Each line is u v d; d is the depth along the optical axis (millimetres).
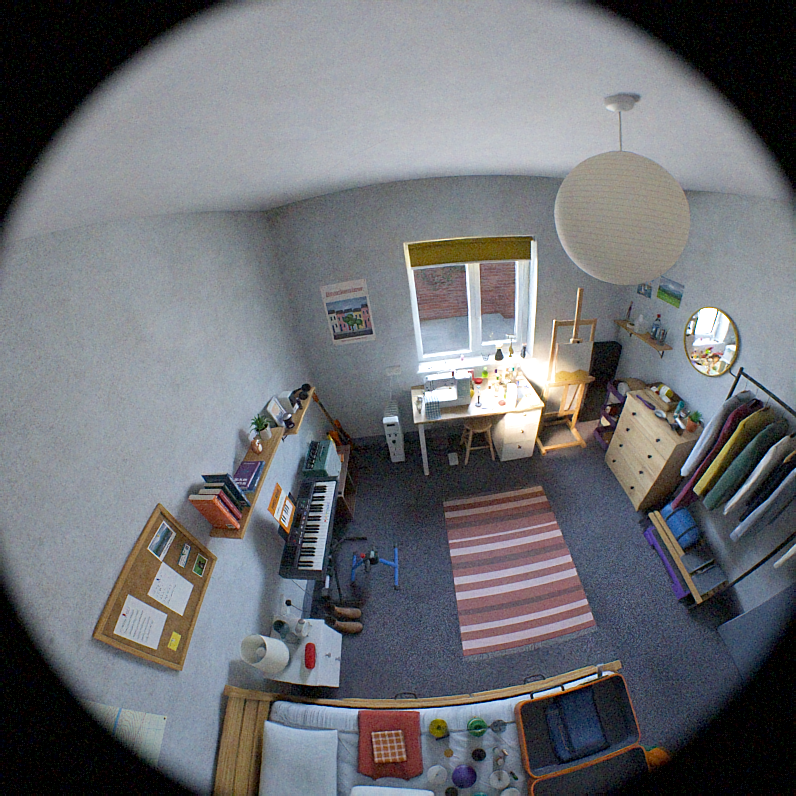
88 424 606
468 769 649
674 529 1642
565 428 3196
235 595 1165
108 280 676
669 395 1888
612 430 2870
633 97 353
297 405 2163
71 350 548
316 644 1266
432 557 2203
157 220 879
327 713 951
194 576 932
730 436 1142
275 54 238
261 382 1874
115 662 431
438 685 1370
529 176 1856
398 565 2179
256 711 882
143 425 853
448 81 422
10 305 322
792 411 744
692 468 1417
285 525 1625
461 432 3398
